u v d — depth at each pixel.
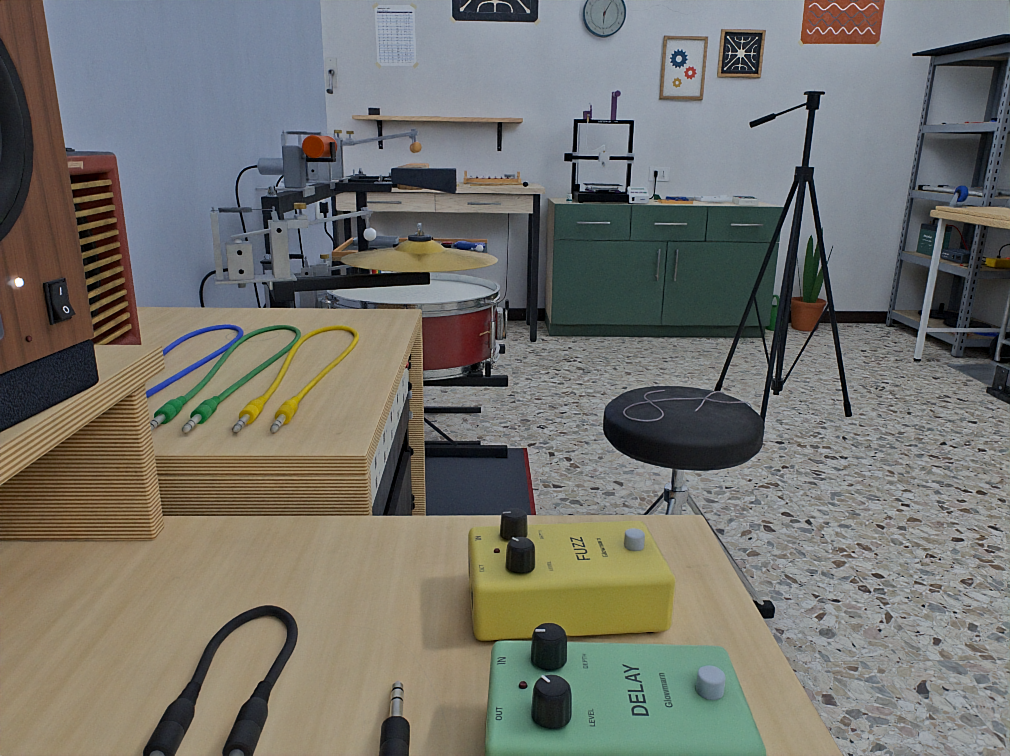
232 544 0.522
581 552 0.443
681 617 0.450
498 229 4.319
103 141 1.079
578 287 3.987
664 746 0.302
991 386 3.367
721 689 0.326
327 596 0.465
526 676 0.339
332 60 4.015
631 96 4.131
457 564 0.503
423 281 1.227
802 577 1.846
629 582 0.418
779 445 2.663
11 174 0.351
